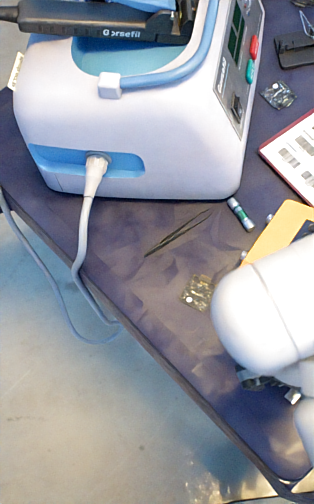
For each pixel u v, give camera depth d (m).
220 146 0.722
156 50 0.733
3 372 1.545
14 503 1.423
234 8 0.725
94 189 0.753
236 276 0.388
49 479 1.436
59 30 0.696
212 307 0.395
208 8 0.657
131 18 0.699
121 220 0.850
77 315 1.586
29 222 0.899
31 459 1.457
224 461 1.415
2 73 1.919
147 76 0.640
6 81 1.906
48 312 1.597
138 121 0.680
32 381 1.529
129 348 1.538
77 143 0.733
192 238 0.829
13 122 0.932
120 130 0.698
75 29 0.695
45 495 1.423
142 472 1.422
